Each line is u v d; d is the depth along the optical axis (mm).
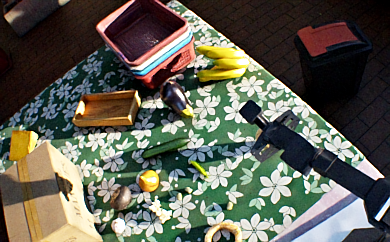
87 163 1351
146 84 1434
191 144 1263
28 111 1668
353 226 922
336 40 1734
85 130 1460
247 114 814
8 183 1122
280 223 1008
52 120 1564
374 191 550
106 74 1631
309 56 1771
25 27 3842
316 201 1012
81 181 1303
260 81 1338
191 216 1103
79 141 1434
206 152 1226
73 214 1030
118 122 1389
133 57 1496
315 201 1013
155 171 1241
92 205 1231
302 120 1187
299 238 954
